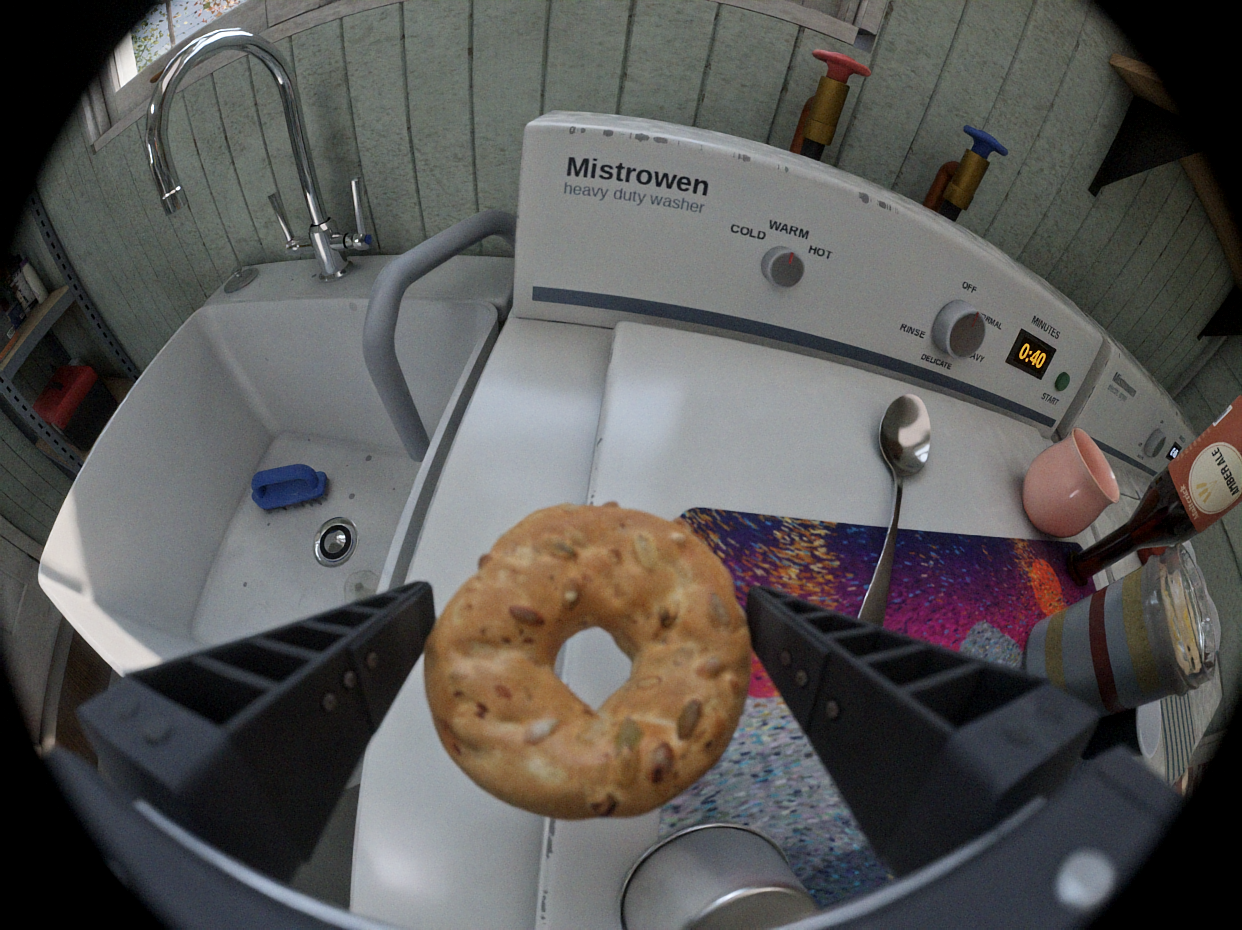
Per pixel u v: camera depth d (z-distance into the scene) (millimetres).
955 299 277
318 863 526
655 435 235
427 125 336
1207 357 273
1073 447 192
